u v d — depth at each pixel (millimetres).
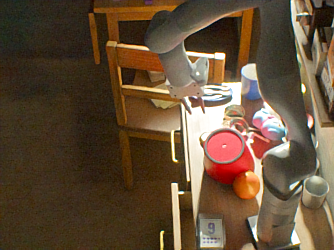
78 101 2993
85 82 3090
